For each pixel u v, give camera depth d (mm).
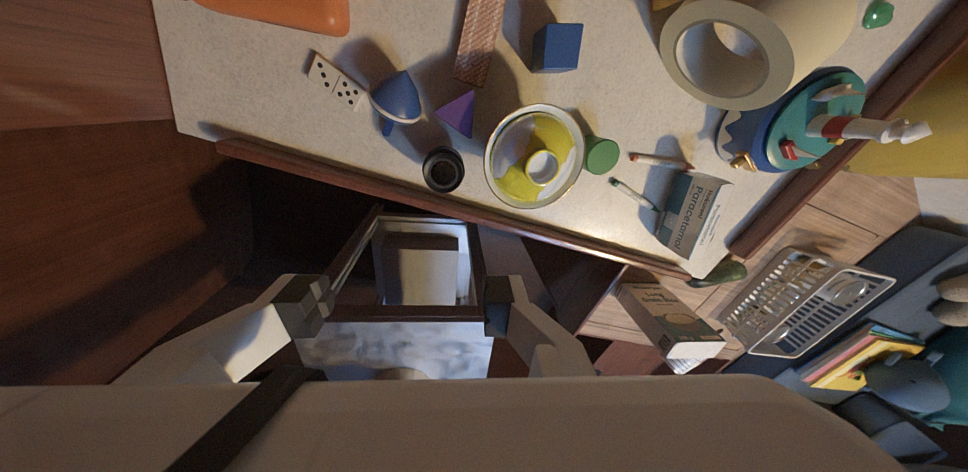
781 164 271
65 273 514
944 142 297
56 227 484
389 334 528
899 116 310
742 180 340
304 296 82
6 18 145
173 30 216
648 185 331
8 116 155
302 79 241
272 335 81
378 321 511
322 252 1162
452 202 309
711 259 407
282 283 87
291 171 259
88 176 511
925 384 627
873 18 260
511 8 230
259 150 252
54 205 474
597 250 346
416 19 227
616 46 252
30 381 504
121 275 616
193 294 845
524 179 232
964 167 308
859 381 766
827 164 317
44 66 163
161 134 623
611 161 269
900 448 916
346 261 677
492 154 233
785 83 186
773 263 669
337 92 242
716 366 937
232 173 876
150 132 599
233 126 255
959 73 270
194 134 256
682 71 251
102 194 540
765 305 667
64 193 483
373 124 266
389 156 283
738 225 378
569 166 237
